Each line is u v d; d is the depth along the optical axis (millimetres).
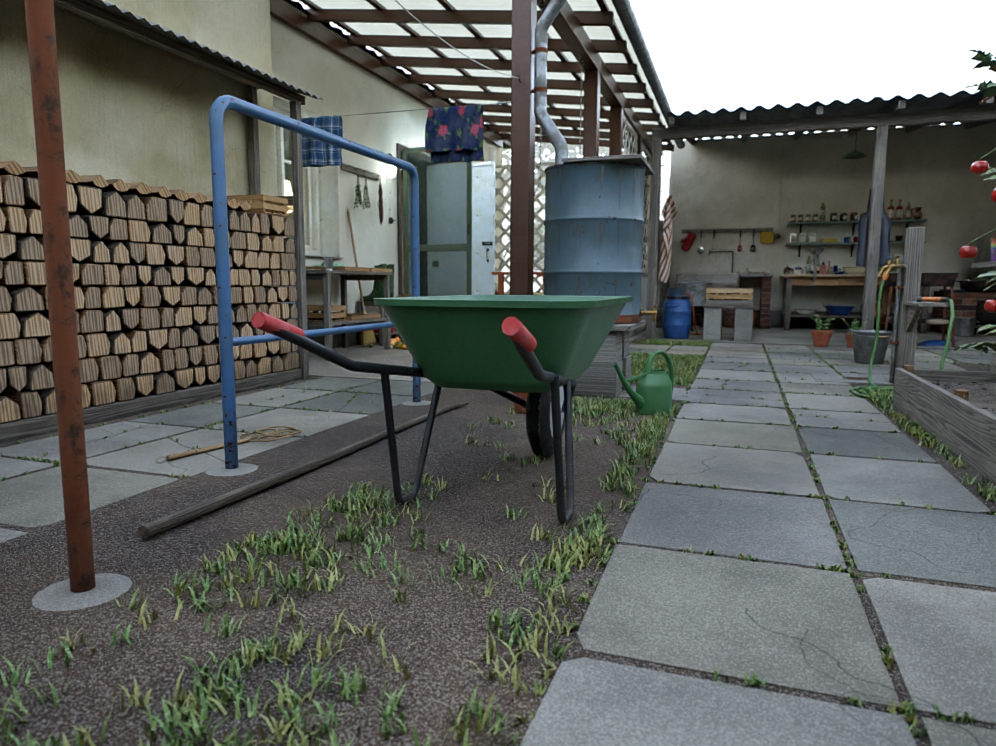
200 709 1000
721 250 10640
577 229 3727
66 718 978
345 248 6738
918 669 1109
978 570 1500
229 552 1585
